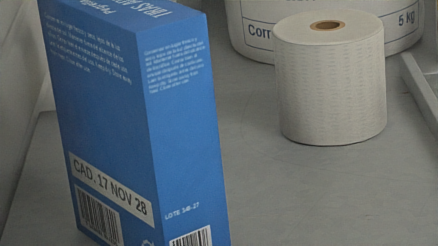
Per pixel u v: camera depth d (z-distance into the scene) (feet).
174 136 1.244
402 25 3.002
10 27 1.752
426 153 1.645
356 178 1.582
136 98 1.218
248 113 1.828
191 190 1.283
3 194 1.553
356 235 1.430
